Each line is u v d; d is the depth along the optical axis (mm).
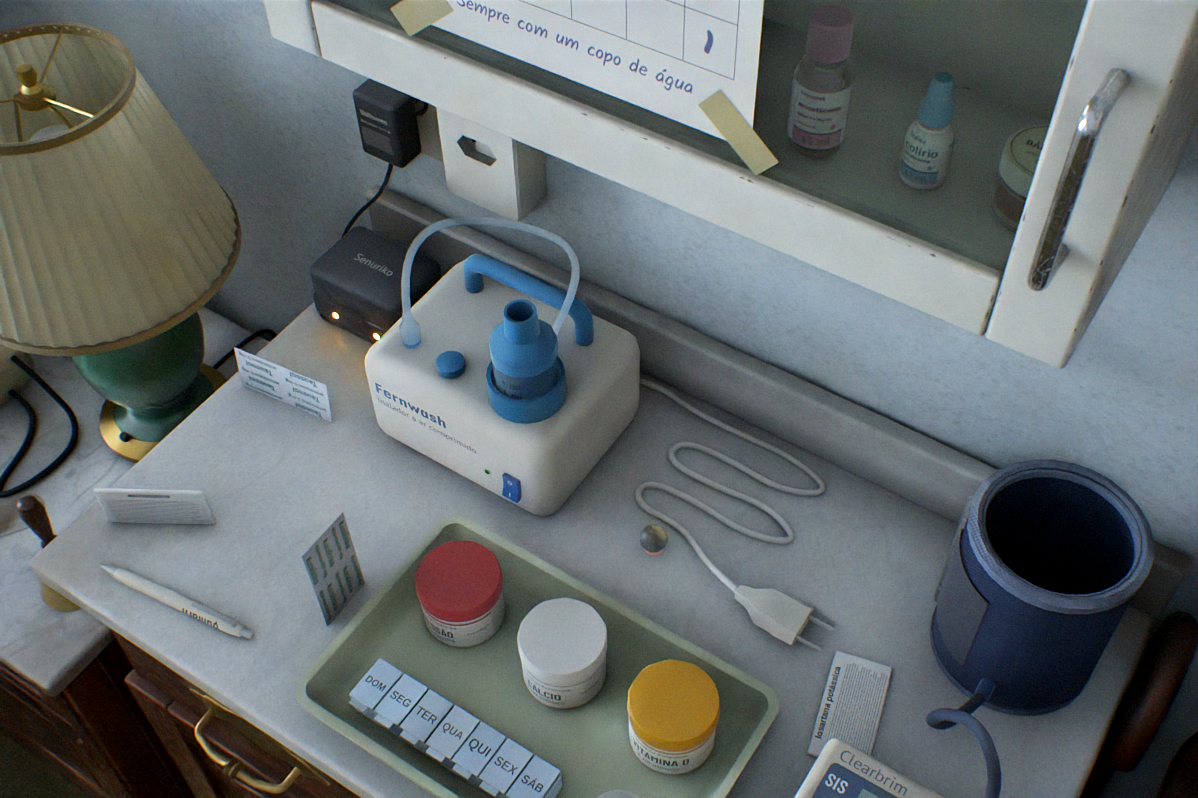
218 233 1132
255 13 1083
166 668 1001
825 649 912
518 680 895
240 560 964
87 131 991
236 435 1039
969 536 810
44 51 1095
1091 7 493
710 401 1048
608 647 910
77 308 1061
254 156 1234
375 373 963
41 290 1049
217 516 989
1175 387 806
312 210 1240
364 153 1129
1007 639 817
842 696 885
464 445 957
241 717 965
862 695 885
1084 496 842
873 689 888
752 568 955
